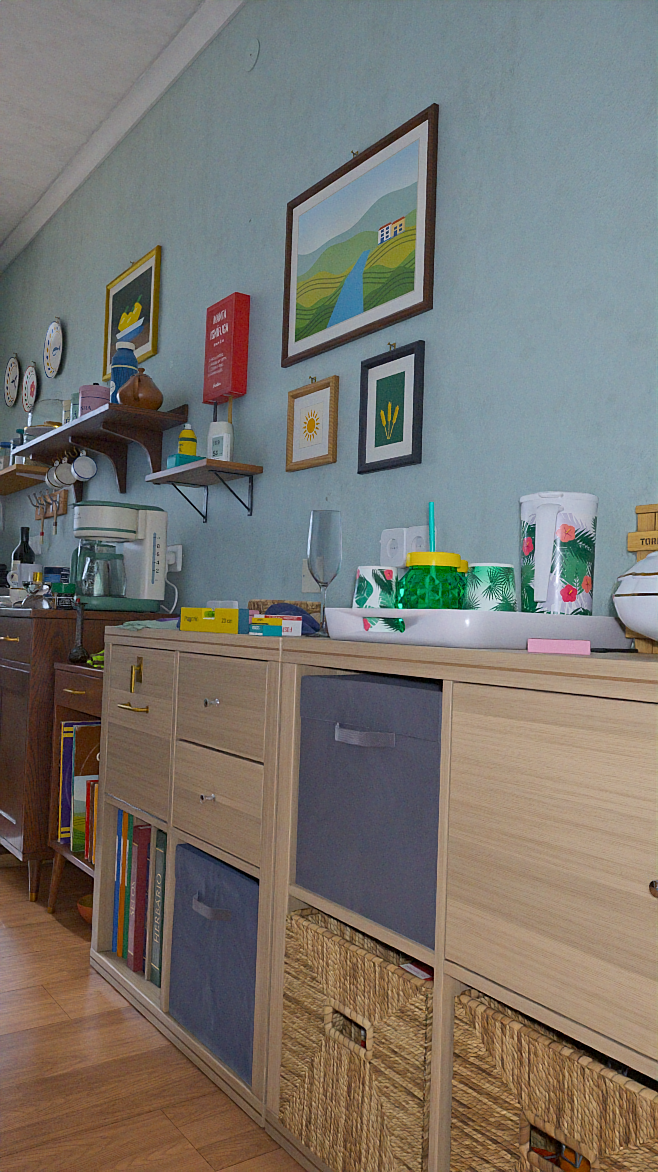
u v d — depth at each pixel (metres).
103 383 3.328
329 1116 1.243
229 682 1.556
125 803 1.901
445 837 1.089
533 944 0.968
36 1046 1.634
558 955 0.940
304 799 1.357
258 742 1.465
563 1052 0.942
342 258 2.061
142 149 3.128
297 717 1.383
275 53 2.384
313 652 1.341
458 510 1.708
